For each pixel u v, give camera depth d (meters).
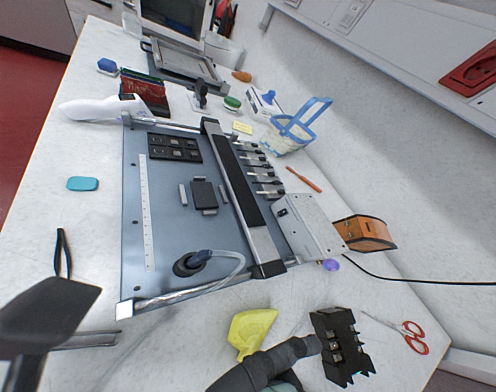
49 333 0.056
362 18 0.456
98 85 0.465
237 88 0.887
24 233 0.225
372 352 0.313
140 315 0.221
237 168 0.339
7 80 1.195
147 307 0.209
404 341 0.354
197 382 0.205
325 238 0.303
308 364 0.262
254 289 0.298
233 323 0.241
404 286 0.459
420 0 0.363
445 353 0.383
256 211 0.289
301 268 0.364
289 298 0.313
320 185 0.613
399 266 0.491
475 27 0.305
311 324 0.300
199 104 0.584
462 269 0.389
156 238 0.261
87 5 1.244
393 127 0.477
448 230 0.403
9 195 0.808
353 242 0.407
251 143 0.512
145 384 0.189
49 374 0.169
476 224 0.367
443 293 0.419
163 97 0.480
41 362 0.059
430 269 0.435
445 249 0.410
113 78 0.512
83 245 0.242
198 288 0.220
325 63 0.636
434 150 0.412
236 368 0.116
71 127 0.351
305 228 0.309
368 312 0.363
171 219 0.289
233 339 0.224
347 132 0.587
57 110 0.363
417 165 0.441
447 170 0.397
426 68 0.362
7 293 0.189
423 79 0.367
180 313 0.238
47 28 1.303
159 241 0.260
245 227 0.270
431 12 0.351
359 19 0.462
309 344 0.146
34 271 0.208
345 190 0.610
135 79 0.423
